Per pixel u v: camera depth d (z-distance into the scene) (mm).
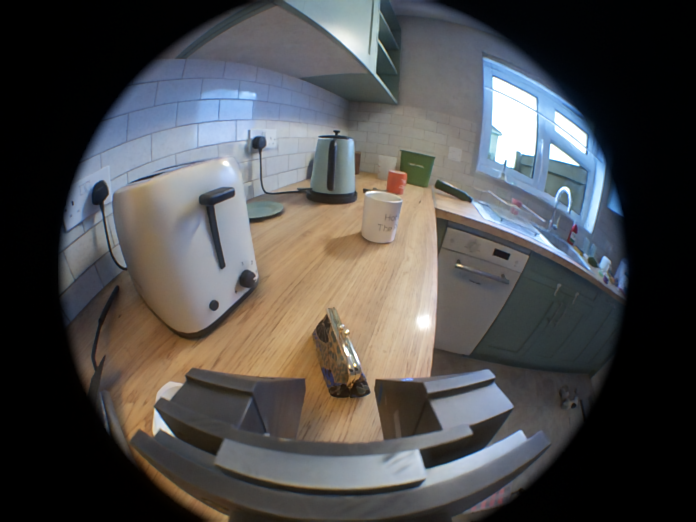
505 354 1008
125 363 144
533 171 993
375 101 1047
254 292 299
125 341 170
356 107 1149
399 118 1102
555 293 693
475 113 883
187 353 194
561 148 715
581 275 550
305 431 151
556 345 812
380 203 405
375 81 636
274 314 268
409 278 358
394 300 309
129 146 206
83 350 107
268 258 377
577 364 741
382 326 266
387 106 1080
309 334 247
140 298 246
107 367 120
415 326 268
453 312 1014
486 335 1002
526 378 995
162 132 279
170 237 148
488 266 823
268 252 394
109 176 183
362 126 1215
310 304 290
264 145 608
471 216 758
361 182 1021
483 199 1162
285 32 217
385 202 401
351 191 684
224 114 432
